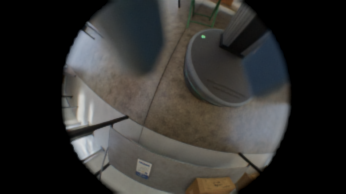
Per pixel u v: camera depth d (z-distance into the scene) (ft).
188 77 1.239
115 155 1.127
